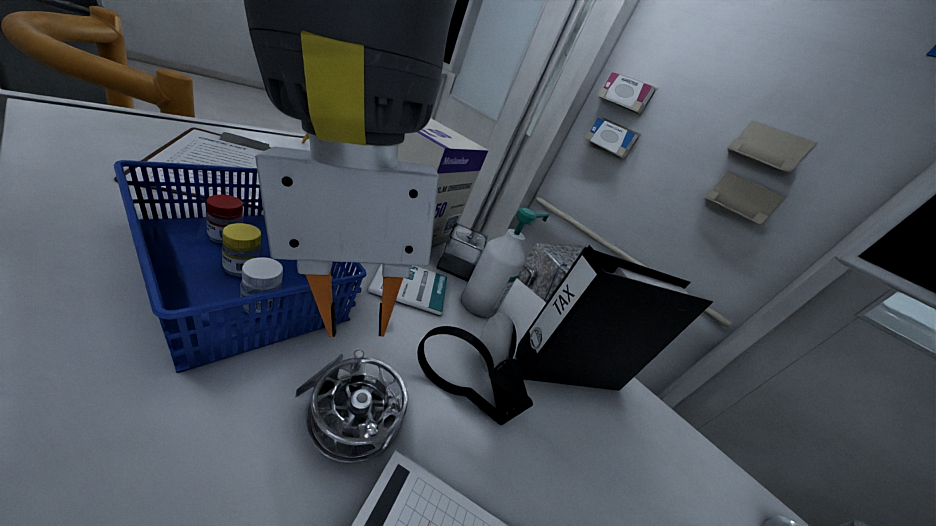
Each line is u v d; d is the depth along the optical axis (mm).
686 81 1536
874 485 1303
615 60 1725
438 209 620
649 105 1653
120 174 379
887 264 290
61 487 224
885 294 1205
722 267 1555
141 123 664
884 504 1292
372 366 399
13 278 324
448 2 158
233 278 425
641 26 1623
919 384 1186
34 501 215
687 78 1532
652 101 1641
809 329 1359
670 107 1594
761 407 1508
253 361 348
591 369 490
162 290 372
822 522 1427
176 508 237
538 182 2090
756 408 1521
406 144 554
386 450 325
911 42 1106
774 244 1418
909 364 1194
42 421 247
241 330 327
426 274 590
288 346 378
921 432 1200
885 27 1137
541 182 2119
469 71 2241
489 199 2341
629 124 1728
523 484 350
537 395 464
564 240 2087
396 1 136
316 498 272
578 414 464
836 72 1226
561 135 1915
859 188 1233
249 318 323
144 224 442
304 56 137
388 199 210
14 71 1860
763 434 1519
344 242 219
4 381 258
